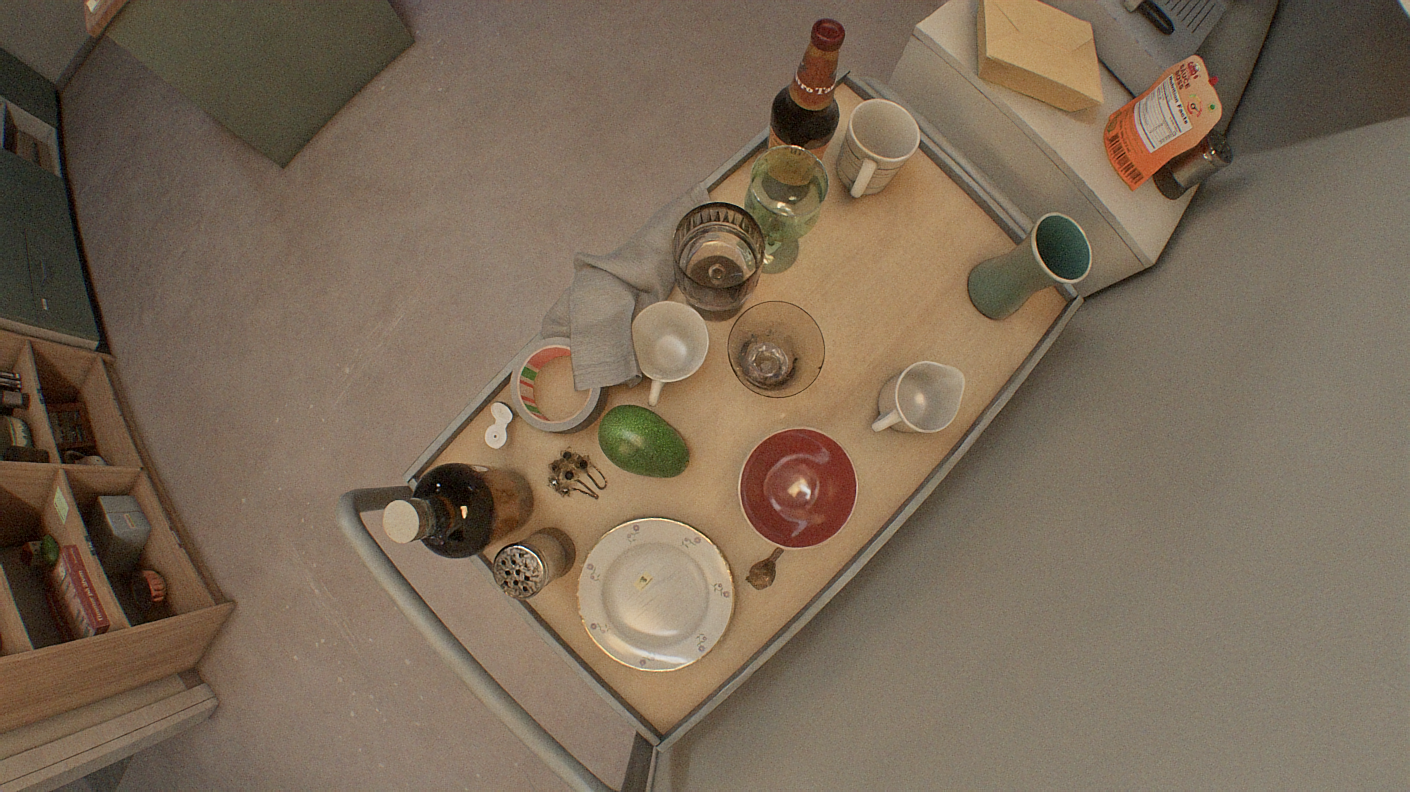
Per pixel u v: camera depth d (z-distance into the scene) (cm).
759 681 68.2
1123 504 35.9
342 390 143.5
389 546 139.0
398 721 133.5
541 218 148.5
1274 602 17.7
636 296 60.6
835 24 38.5
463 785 131.6
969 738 30.8
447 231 148.3
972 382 63.2
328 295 146.5
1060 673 28.7
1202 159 50.3
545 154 150.7
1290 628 15.8
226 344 145.1
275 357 144.6
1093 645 28.1
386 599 137.4
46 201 126.4
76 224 151.7
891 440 62.5
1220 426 30.7
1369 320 19.9
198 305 146.6
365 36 138.2
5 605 57.6
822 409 62.8
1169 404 38.8
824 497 59.9
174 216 150.6
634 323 57.9
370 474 141.1
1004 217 63.4
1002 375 63.3
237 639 135.0
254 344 145.1
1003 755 27.0
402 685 134.8
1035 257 48.4
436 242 148.0
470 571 138.5
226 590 136.7
